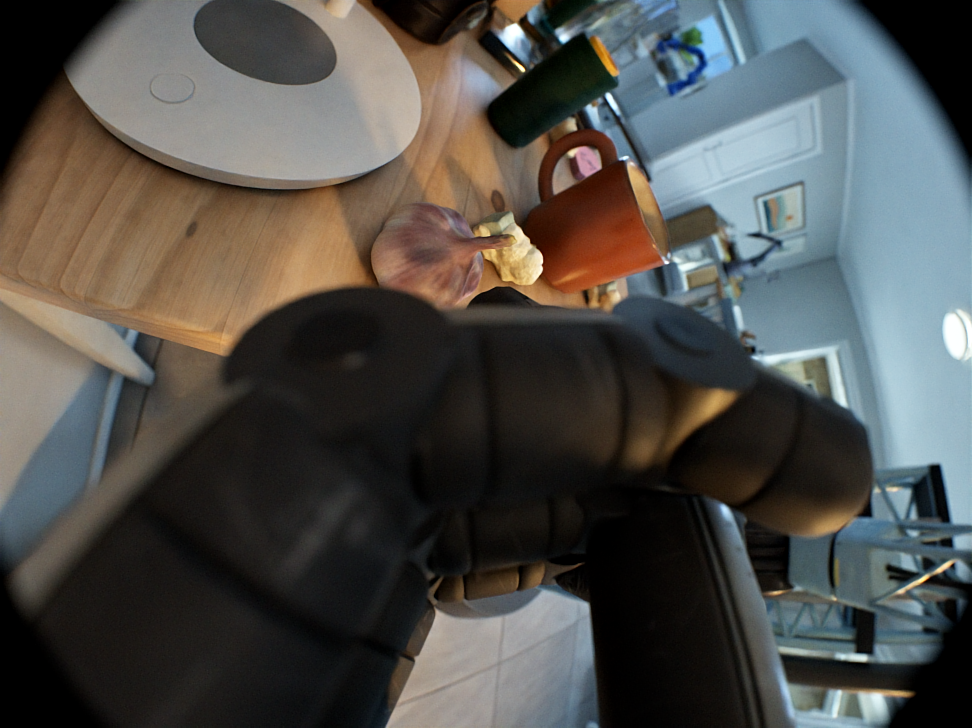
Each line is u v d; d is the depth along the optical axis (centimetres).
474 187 21.4
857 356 291.0
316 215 13.2
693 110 242.6
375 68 14.4
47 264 5.6
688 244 310.9
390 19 17.7
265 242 11.4
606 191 18.6
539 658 121.0
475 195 21.3
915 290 154.7
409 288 13.1
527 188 26.5
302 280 12.5
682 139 248.1
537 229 22.8
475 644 99.5
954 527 15.0
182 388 56.6
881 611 17.8
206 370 60.8
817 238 306.3
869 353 279.0
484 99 24.5
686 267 364.1
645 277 305.3
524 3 27.9
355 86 13.3
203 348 10.9
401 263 12.7
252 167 9.7
